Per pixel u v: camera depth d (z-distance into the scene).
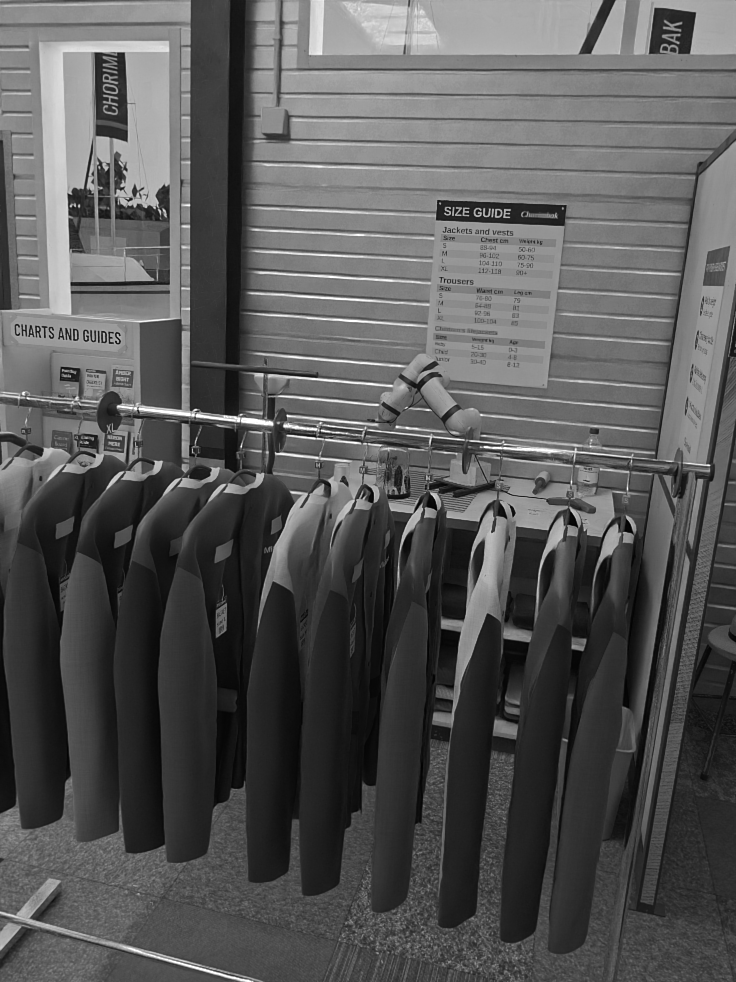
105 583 1.493
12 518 1.608
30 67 3.552
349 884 2.379
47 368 3.751
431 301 3.364
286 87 3.316
